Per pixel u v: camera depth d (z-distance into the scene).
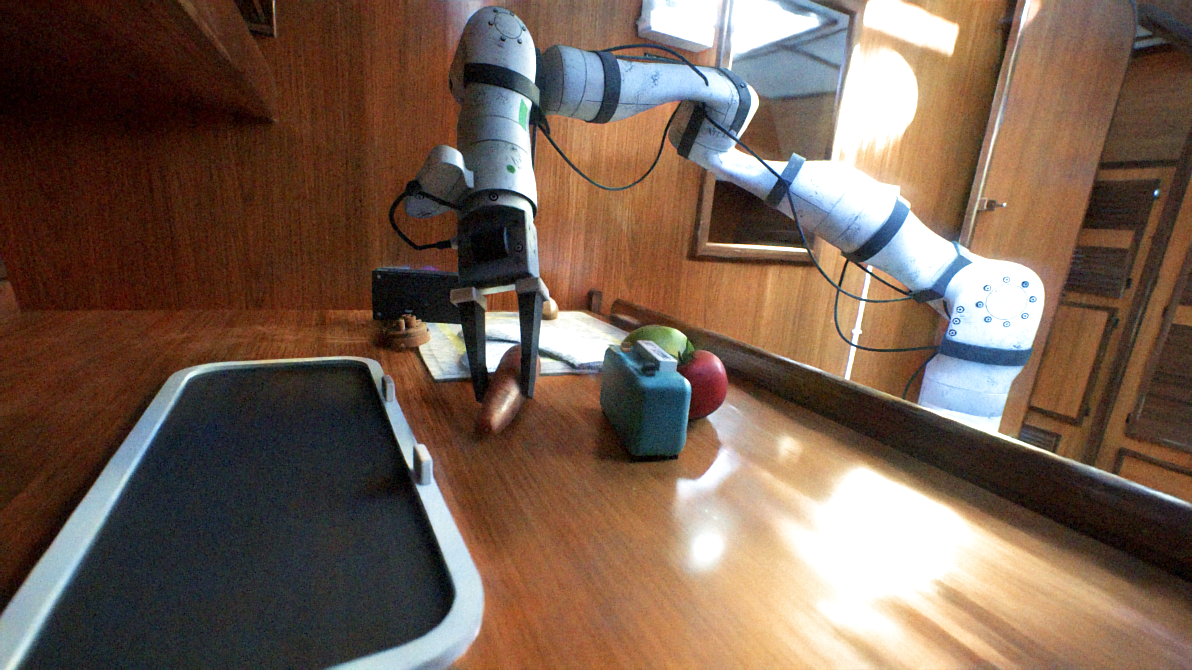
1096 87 1.413
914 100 1.197
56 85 0.556
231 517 0.259
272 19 0.645
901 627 0.230
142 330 0.580
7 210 0.593
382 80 0.724
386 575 0.234
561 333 0.667
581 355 0.588
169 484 0.283
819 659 0.208
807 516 0.314
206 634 0.191
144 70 0.440
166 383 0.413
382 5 0.703
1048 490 0.336
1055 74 1.267
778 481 0.355
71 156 0.606
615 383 0.399
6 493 0.269
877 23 1.092
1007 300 0.606
